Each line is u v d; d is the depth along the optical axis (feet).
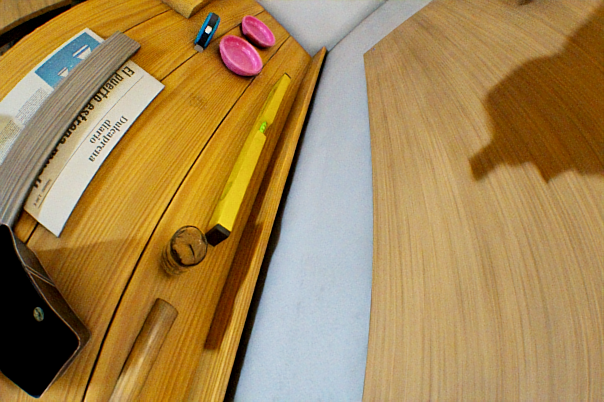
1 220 0.423
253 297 1.019
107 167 0.864
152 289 0.857
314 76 2.118
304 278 0.820
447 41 0.757
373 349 0.431
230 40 1.693
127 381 0.598
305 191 1.175
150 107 1.104
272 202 1.187
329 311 0.648
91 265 0.707
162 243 0.955
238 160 1.360
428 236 0.472
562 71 0.279
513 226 0.316
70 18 0.801
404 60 0.972
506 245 0.315
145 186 0.976
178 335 0.862
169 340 0.828
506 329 0.250
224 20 1.848
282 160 1.396
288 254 0.988
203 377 0.775
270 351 0.737
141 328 0.768
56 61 0.713
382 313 0.464
